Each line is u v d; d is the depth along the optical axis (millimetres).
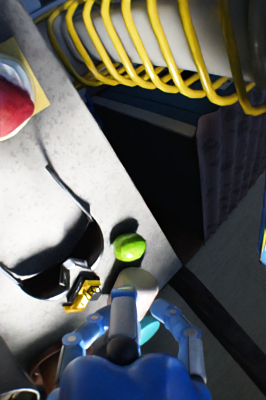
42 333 413
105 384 103
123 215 401
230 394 918
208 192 938
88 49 669
